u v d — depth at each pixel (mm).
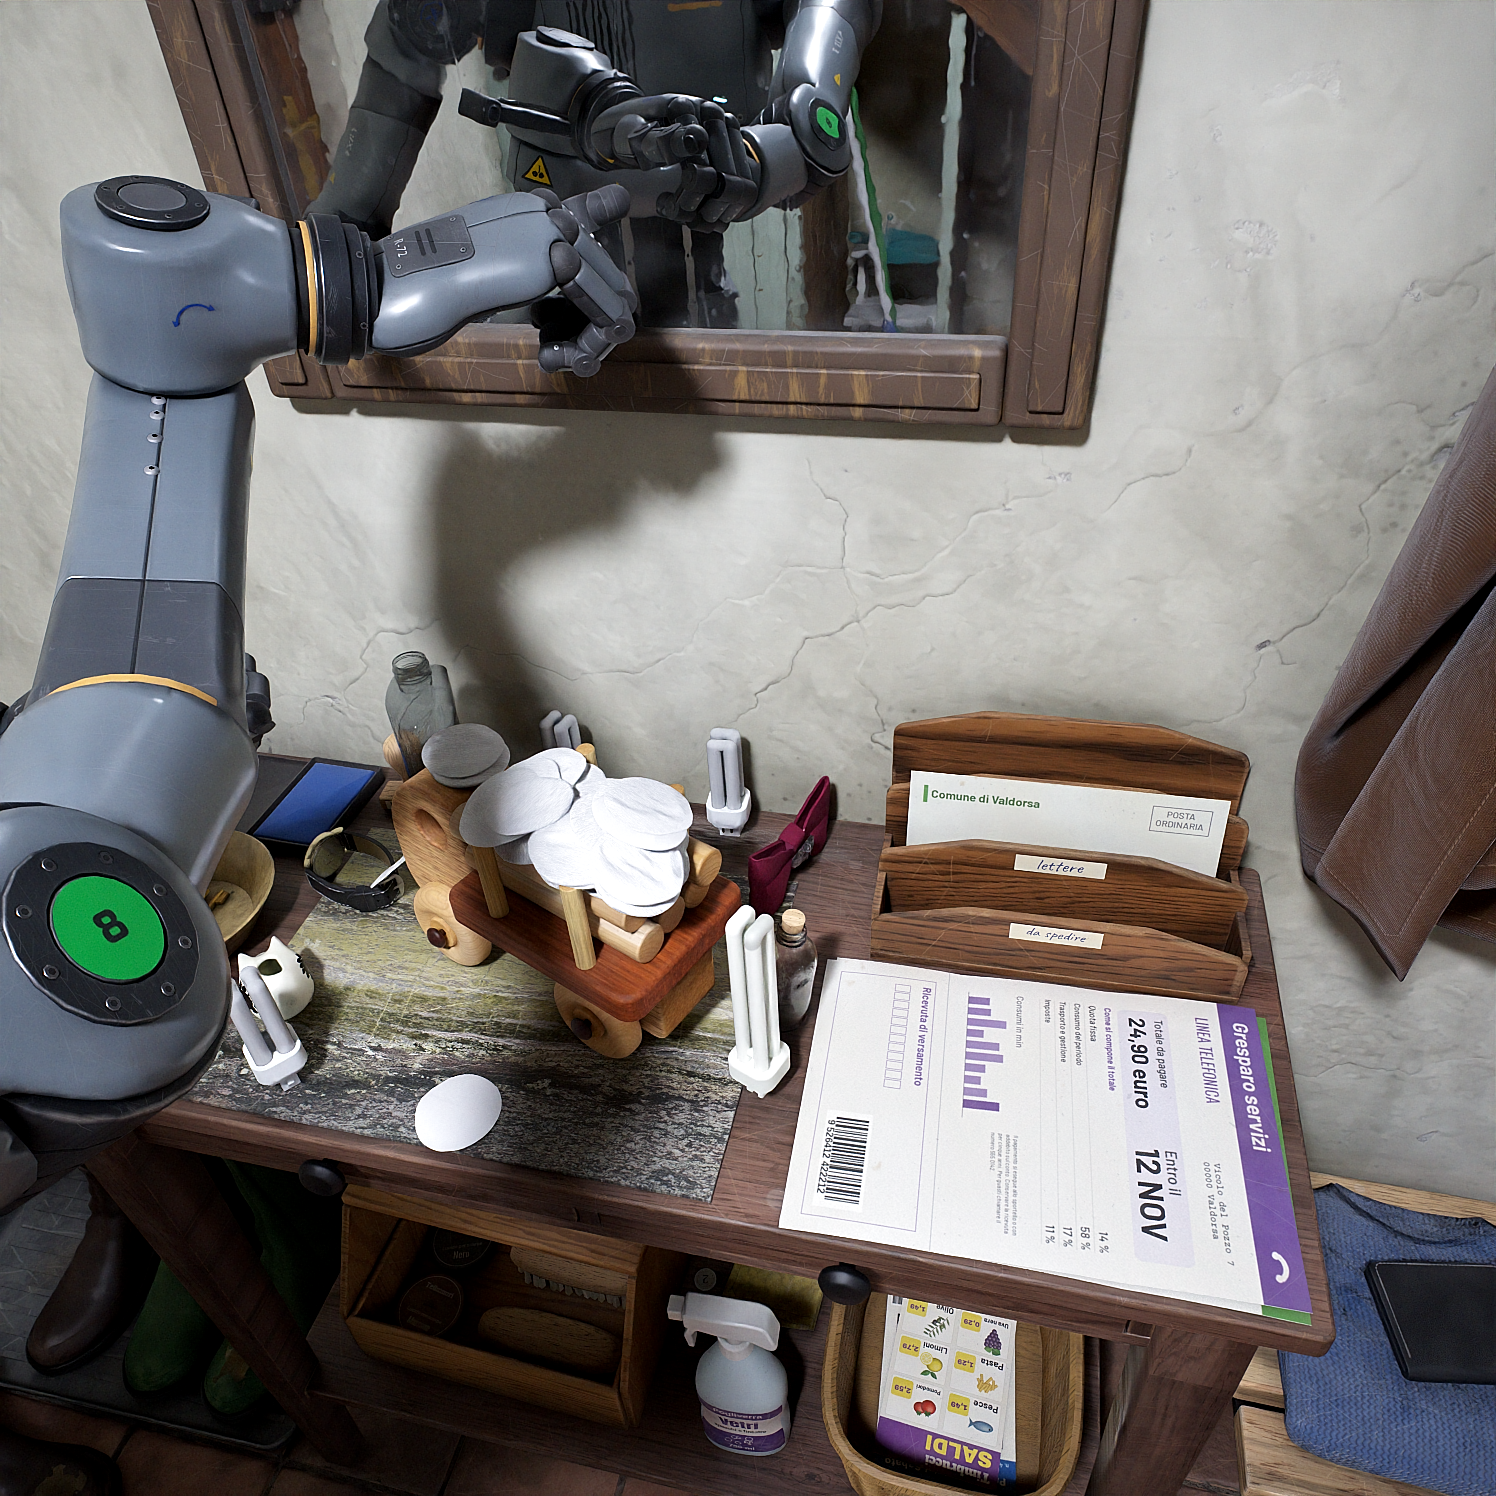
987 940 794
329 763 1034
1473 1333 898
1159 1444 781
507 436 804
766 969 673
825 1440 1123
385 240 532
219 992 315
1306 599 741
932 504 761
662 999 714
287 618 961
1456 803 612
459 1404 1168
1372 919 693
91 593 412
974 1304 750
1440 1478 851
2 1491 1251
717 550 823
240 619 442
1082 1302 639
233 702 402
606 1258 1072
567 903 657
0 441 914
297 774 1017
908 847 817
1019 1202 673
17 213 785
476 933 804
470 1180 720
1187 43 571
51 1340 1385
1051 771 847
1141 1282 633
